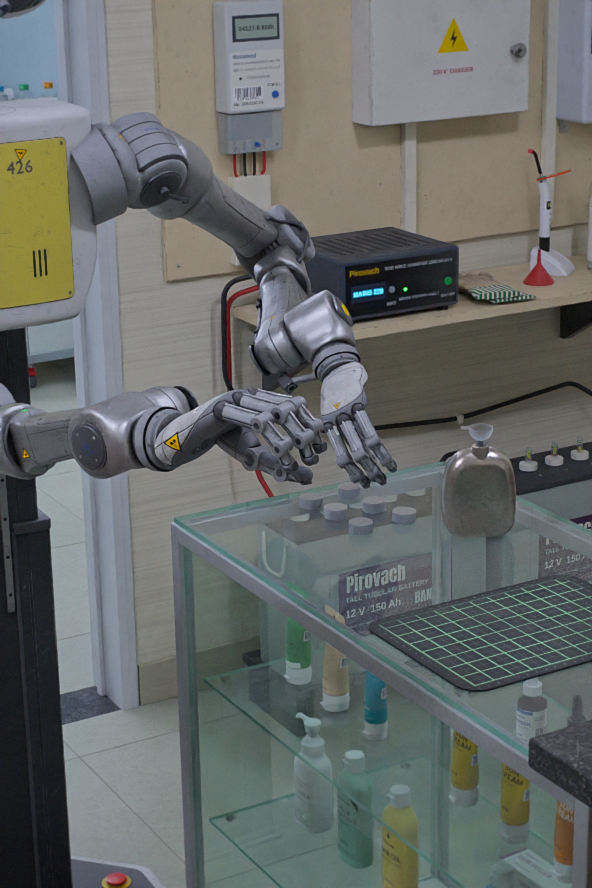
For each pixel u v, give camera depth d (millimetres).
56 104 2399
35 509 2670
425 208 4157
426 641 2038
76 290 2408
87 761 3878
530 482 4159
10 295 2351
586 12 4101
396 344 4235
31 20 7945
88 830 3601
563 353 4497
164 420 1783
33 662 2729
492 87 4057
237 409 1698
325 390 2418
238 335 4013
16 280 2350
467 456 2322
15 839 2797
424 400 4318
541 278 4110
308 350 2460
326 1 3889
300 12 3865
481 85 4041
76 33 3690
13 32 8154
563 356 4500
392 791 2323
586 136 4337
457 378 4351
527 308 3969
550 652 2003
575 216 4384
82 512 5374
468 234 4237
